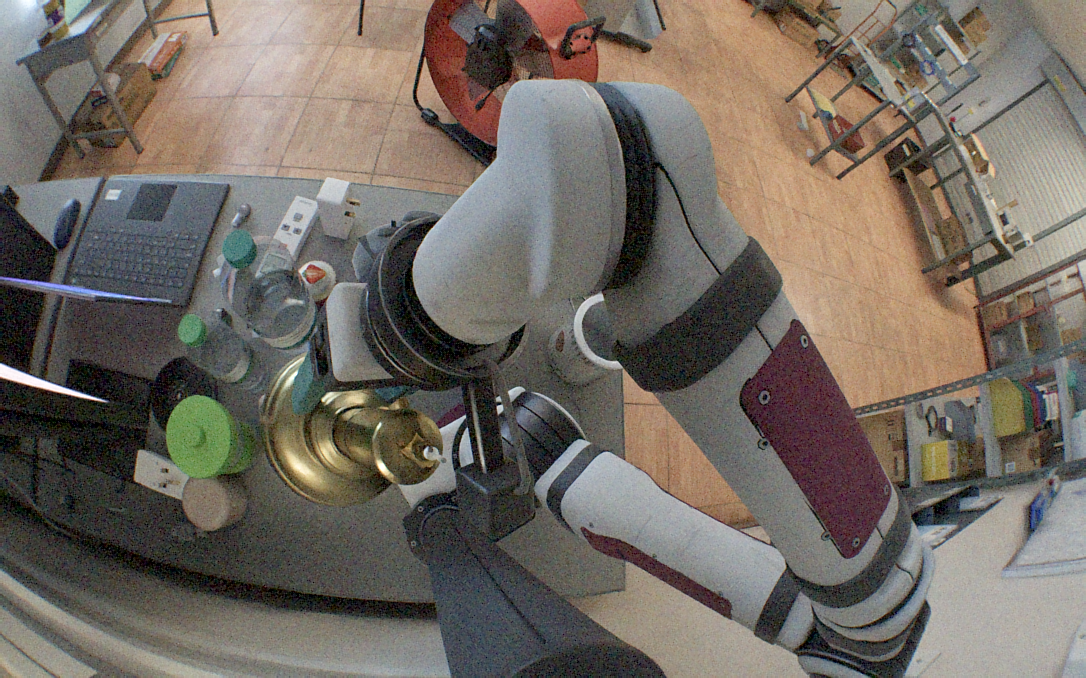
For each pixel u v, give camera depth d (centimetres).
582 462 31.9
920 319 266.8
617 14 203.0
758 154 237.1
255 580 46.5
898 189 323.2
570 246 9.4
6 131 44.8
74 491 35.7
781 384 10.6
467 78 142.5
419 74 148.6
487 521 15.5
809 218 237.1
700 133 9.6
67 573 24.7
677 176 9.4
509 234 11.0
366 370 16.5
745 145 234.8
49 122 73.8
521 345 17.9
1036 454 92.3
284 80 146.3
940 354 269.2
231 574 45.3
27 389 14.5
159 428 46.5
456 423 46.5
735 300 10.2
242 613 42.0
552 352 70.1
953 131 245.3
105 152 105.2
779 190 233.3
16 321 30.4
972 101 330.1
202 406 38.7
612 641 8.6
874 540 11.4
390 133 156.8
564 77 117.4
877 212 283.8
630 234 9.9
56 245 40.9
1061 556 28.0
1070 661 8.4
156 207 52.1
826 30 348.9
